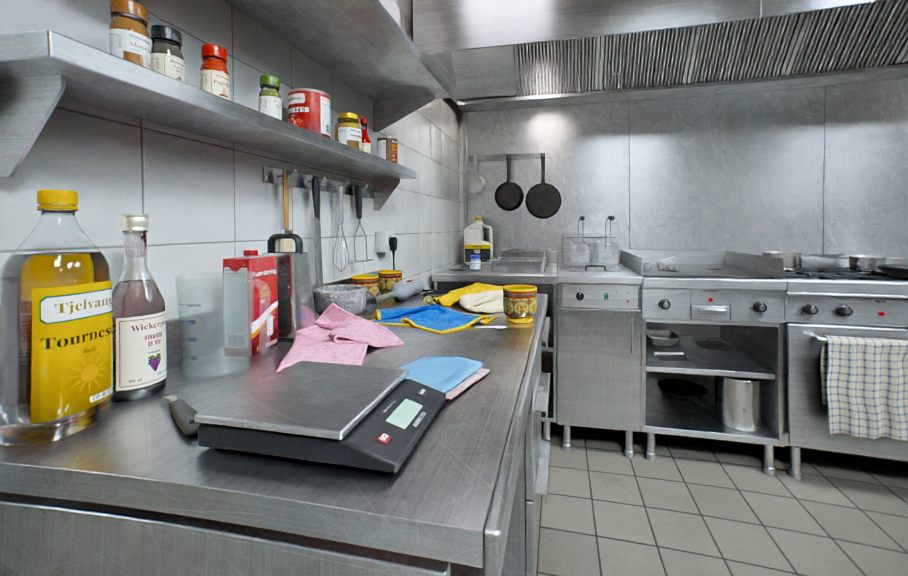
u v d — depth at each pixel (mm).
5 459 446
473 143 2873
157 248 723
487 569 325
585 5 1738
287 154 1029
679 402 2233
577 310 2029
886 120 2338
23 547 433
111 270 650
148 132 709
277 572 368
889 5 2053
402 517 341
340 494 371
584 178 2708
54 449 460
